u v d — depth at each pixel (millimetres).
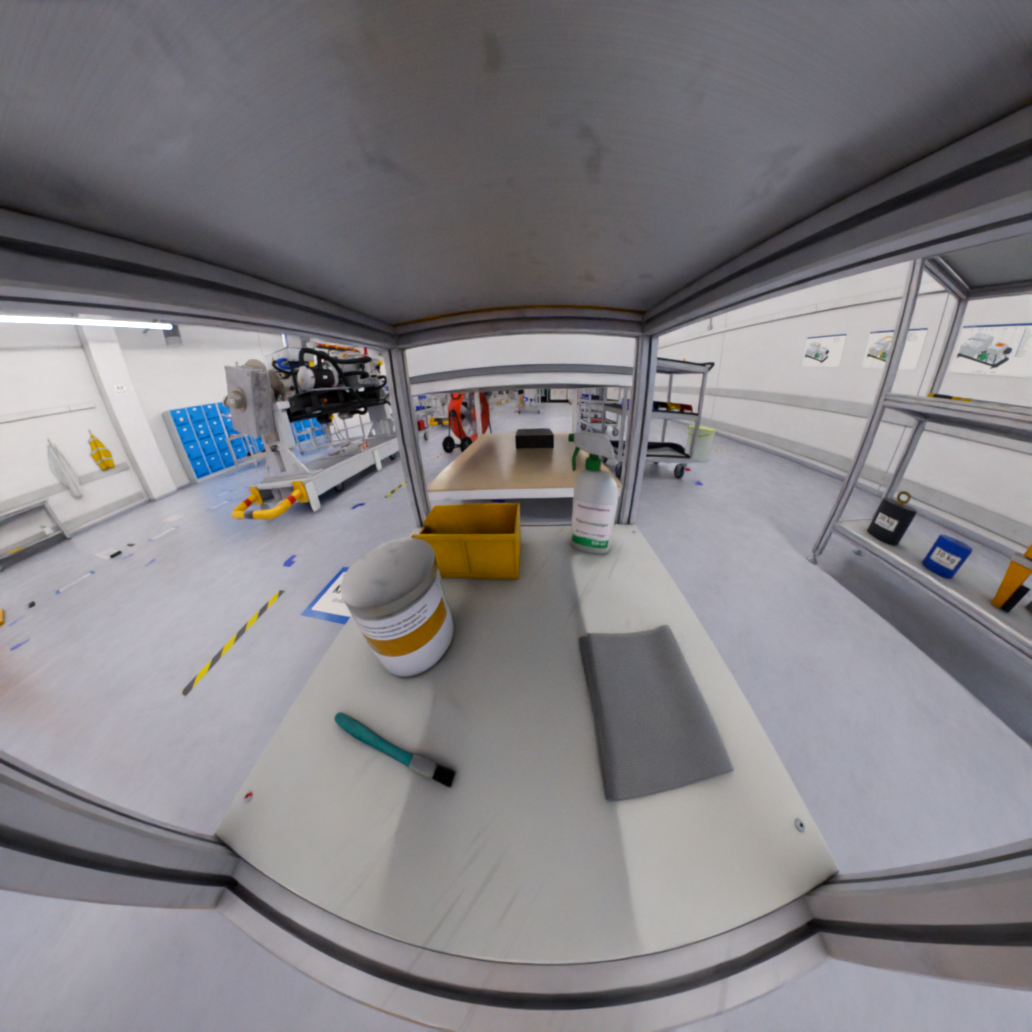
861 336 1408
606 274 246
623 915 83
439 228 153
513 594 382
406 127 66
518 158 94
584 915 86
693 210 117
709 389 4482
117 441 1862
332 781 147
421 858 113
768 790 120
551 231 169
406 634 227
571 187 117
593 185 113
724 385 4012
